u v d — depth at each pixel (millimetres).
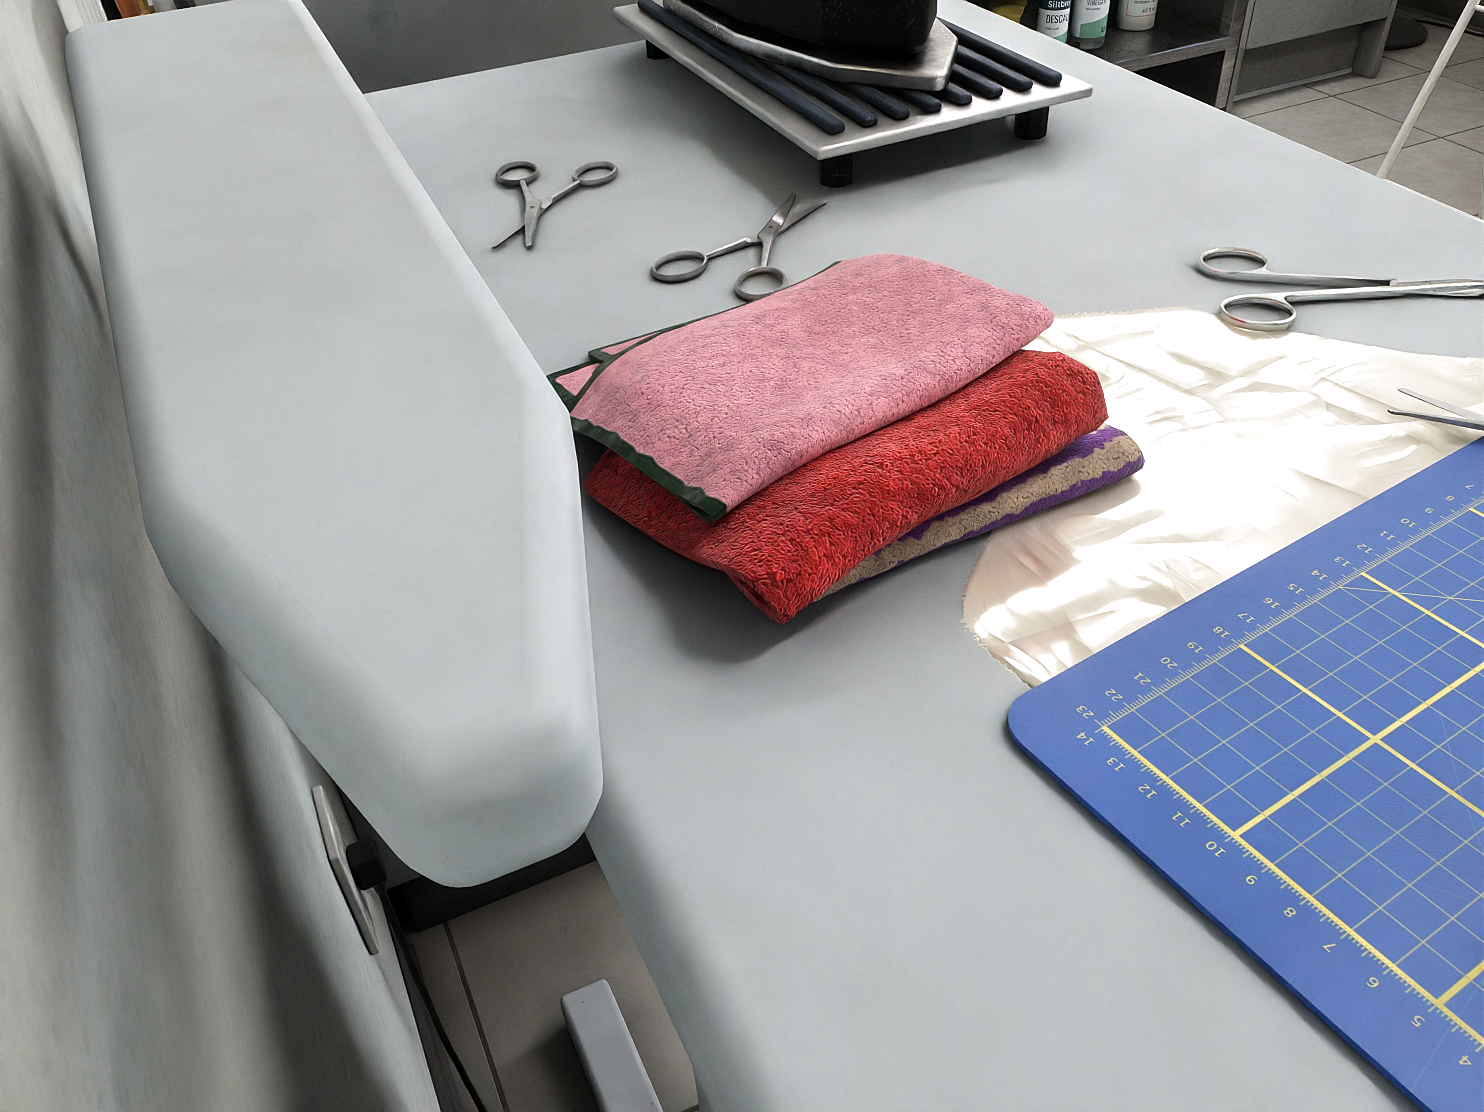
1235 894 262
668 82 688
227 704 568
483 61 878
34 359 387
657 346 408
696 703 317
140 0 1686
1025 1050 240
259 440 249
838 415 350
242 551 222
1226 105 2973
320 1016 525
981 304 385
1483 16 3355
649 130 632
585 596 230
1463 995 242
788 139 614
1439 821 274
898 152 594
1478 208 2528
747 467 340
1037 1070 237
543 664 197
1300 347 436
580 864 1361
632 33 913
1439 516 356
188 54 455
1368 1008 240
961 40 633
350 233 325
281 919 507
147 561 476
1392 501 363
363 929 855
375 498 232
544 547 220
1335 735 294
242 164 367
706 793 294
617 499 372
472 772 183
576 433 417
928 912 265
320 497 233
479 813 185
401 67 857
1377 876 264
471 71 879
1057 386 359
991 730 305
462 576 212
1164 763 290
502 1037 1212
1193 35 2850
